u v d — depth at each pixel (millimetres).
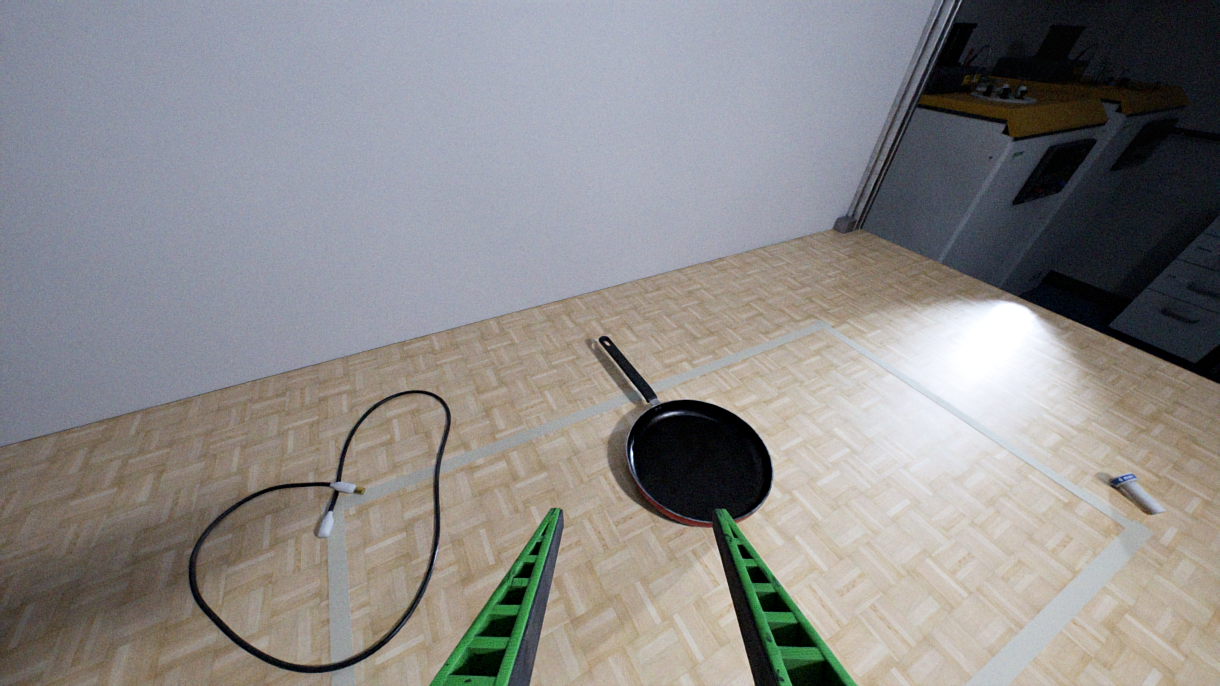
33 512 500
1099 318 2383
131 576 449
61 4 393
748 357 759
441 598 441
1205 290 1931
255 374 676
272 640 408
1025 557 490
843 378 722
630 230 869
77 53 413
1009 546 500
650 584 457
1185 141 2085
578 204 777
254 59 473
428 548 480
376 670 392
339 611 428
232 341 632
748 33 741
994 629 431
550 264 824
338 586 447
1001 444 619
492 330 801
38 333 521
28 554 463
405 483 544
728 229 1009
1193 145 2067
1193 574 480
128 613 422
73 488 526
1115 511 539
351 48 507
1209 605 454
